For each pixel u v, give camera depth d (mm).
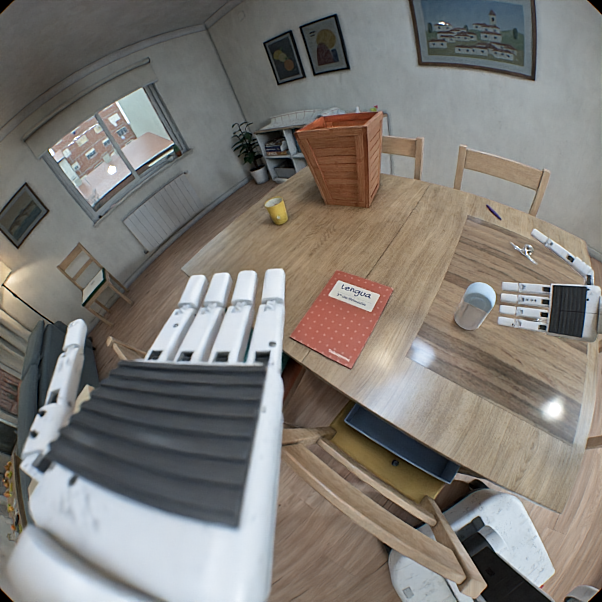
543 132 777
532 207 594
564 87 413
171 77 1629
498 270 483
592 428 479
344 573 572
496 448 277
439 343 436
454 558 147
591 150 538
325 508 806
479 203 649
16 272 1247
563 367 291
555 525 313
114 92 1283
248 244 832
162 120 1952
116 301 2382
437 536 239
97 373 1625
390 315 511
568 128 594
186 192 2489
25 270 1336
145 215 2219
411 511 313
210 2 925
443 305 482
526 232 519
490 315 428
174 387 72
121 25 631
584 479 358
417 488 459
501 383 340
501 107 893
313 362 497
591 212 800
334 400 1124
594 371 242
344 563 607
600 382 570
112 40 758
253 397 67
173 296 2027
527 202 1261
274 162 2682
